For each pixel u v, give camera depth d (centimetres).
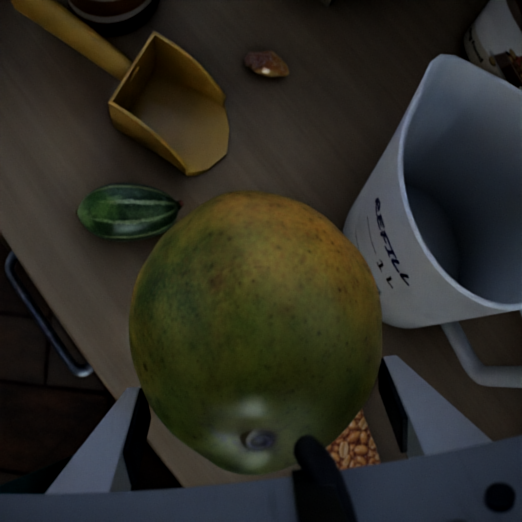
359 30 49.7
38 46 44.3
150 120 44.3
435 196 46.5
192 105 45.1
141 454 16.7
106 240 42.1
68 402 119.6
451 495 9.8
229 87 46.3
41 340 121.2
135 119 39.6
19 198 41.6
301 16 48.9
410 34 50.6
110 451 15.2
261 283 14.2
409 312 38.0
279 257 14.5
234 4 48.1
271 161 45.6
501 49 45.6
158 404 16.0
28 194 41.8
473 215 43.7
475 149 39.5
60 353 48.9
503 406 44.7
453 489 10.0
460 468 10.4
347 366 15.1
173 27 46.7
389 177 32.1
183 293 14.7
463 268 45.4
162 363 15.0
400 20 50.7
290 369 14.2
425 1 51.8
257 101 46.5
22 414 117.2
